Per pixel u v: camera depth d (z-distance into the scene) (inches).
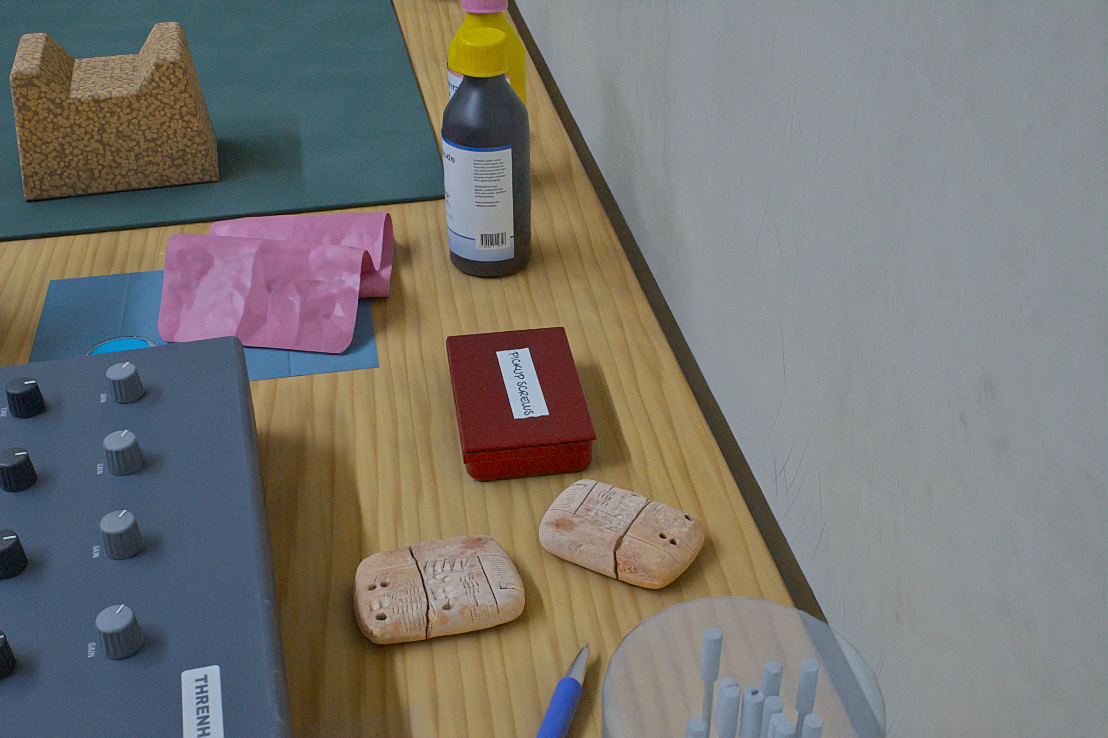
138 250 30.46
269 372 26.16
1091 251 12.85
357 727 18.63
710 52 24.69
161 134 32.04
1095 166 12.62
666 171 28.93
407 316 27.93
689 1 25.70
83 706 16.16
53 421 21.14
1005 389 14.85
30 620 17.40
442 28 42.97
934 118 15.86
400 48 41.00
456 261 29.33
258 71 39.45
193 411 21.34
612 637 20.05
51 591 17.86
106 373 21.45
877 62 17.31
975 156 14.96
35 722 15.95
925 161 16.23
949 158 15.59
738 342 24.94
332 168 33.73
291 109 36.99
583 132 37.91
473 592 20.00
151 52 31.80
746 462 25.28
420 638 19.84
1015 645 15.29
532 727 18.60
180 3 44.78
